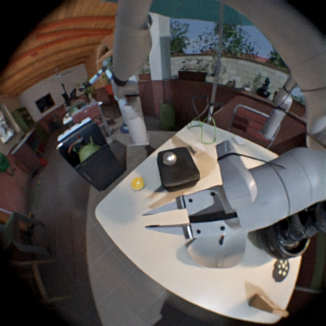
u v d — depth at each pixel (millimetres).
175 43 4275
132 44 108
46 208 817
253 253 193
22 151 884
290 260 133
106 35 1114
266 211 66
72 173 1296
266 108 931
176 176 301
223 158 82
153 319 263
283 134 942
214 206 115
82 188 1124
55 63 1067
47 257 390
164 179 296
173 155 305
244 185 51
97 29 782
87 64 2511
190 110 1721
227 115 1369
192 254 203
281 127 917
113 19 642
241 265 177
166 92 1740
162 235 257
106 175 1018
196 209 128
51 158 1593
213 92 886
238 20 504
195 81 1288
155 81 1655
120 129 2021
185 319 270
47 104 2195
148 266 195
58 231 668
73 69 2362
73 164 720
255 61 1654
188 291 146
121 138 1863
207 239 242
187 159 345
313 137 58
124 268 588
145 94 2077
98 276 478
